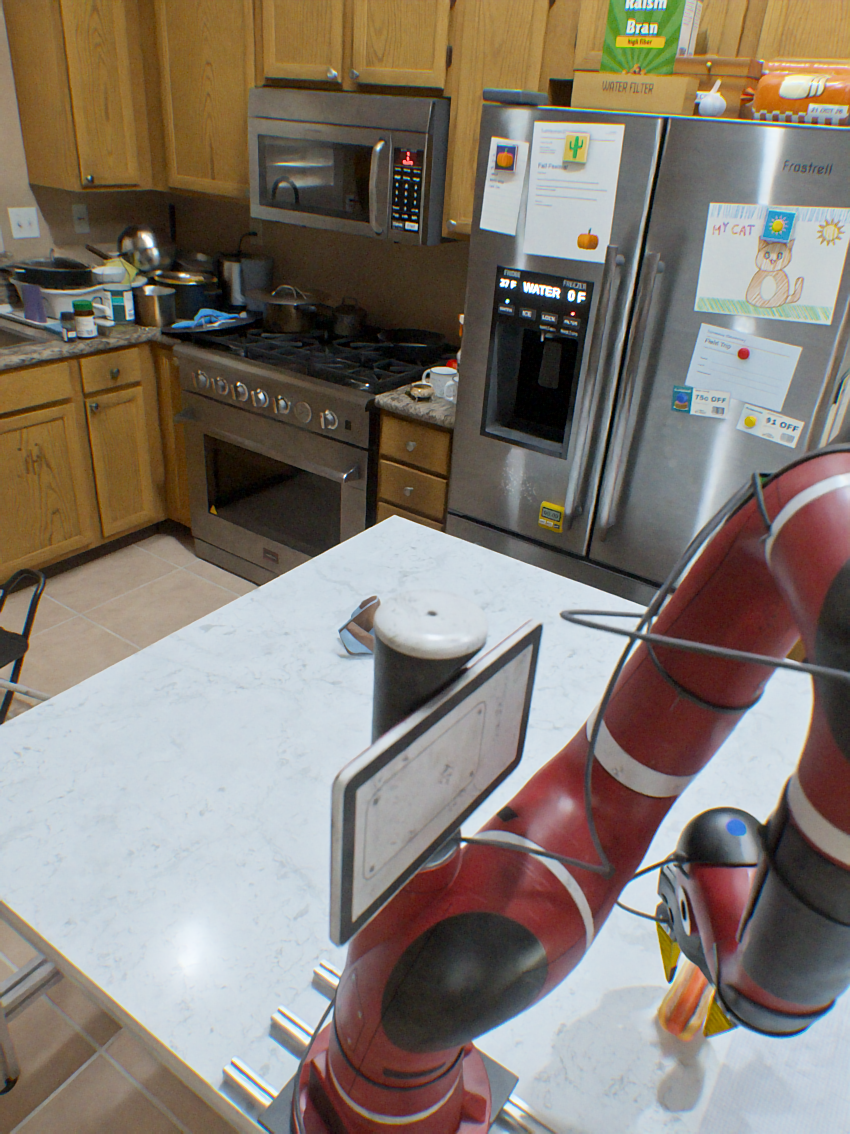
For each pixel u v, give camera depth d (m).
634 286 1.860
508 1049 0.956
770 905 0.576
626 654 0.574
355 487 2.798
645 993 1.031
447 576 1.929
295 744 1.387
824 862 0.512
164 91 3.091
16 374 2.775
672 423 1.918
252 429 2.986
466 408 2.228
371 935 0.704
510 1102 0.889
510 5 2.281
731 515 0.612
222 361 2.921
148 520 3.484
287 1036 0.944
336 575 1.897
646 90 1.836
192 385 3.087
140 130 3.213
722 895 0.741
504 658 0.648
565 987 1.030
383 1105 0.761
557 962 0.653
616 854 0.729
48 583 3.224
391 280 3.209
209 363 2.956
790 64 1.861
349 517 2.866
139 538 3.573
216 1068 0.915
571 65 2.259
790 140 1.584
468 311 2.118
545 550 2.249
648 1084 0.933
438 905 0.672
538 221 1.925
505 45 2.328
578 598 1.882
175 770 1.314
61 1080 1.617
